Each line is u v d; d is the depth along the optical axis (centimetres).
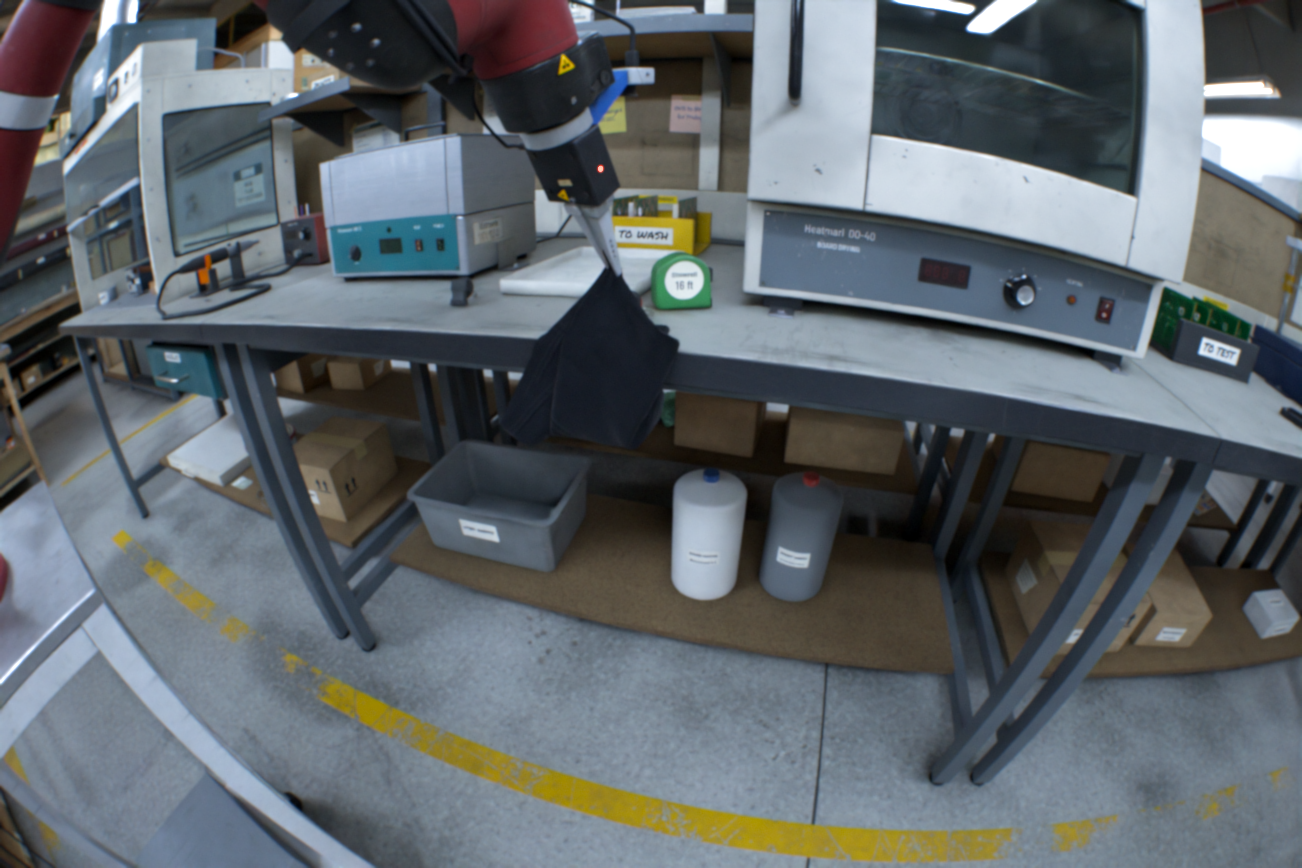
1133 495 49.4
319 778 79.1
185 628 103.6
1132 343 52.0
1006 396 43.9
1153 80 33.2
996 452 172.0
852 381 47.0
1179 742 78.5
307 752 83.8
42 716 52.3
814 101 46.6
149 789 57.4
